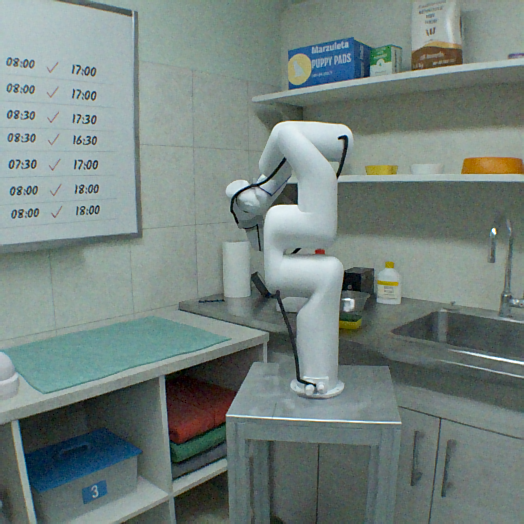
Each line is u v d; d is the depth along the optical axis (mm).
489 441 1191
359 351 1388
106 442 1411
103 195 1643
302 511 1671
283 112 2087
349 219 2089
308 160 1031
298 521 1691
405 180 1637
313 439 1006
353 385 1172
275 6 2159
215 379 1801
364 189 2022
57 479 1207
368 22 1898
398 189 1918
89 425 1667
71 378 1194
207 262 2026
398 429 975
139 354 1385
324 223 1055
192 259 1968
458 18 1522
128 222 1725
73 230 1577
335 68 1810
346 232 2108
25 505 1063
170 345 1468
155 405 1352
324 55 1832
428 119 1793
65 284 1586
